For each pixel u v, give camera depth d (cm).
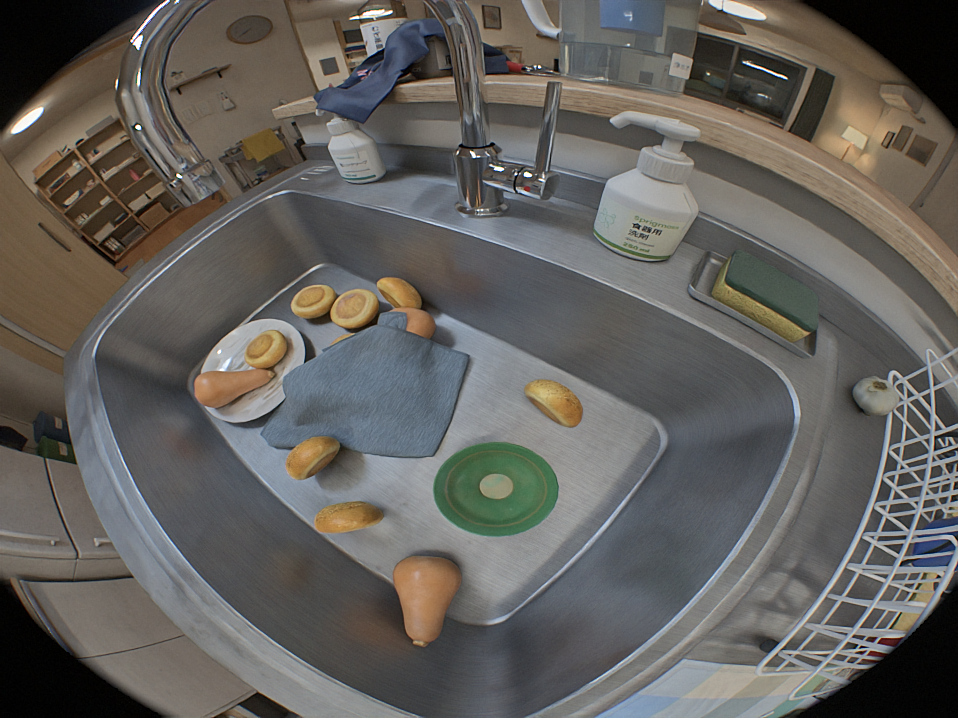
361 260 44.2
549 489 27.6
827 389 15.9
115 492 14.3
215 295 39.5
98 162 106.6
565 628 16.0
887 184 79.6
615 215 19.8
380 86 20.5
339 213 34.6
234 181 124.1
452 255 30.4
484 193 24.3
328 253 49.0
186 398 38.0
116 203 165.8
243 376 36.4
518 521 26.8
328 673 8.4
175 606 9.5
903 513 6.3
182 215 229.6
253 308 47.0
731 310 19.0
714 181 17.9
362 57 227.3
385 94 20.3
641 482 30.9
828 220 13.2
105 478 15.2
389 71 18.9
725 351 20.0
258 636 9.4
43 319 62.8
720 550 12.8
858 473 12.2
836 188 9.4
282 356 39.8
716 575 11.1
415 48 16.5
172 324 35.4
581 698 6.6
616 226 20.7
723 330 19.3
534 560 27.4
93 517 43.9
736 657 6.3
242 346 43.2
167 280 31.1
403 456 33.6
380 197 30.6
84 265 75.1
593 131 19.8
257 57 60.1
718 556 12.4
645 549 19.7
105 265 87.1
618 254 23.5
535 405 34.8
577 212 26.6
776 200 15.4
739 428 21.7
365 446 34.4
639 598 14.2
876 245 10.9
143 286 28.4
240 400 38.5
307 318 43.7
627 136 18.6
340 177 35.3
